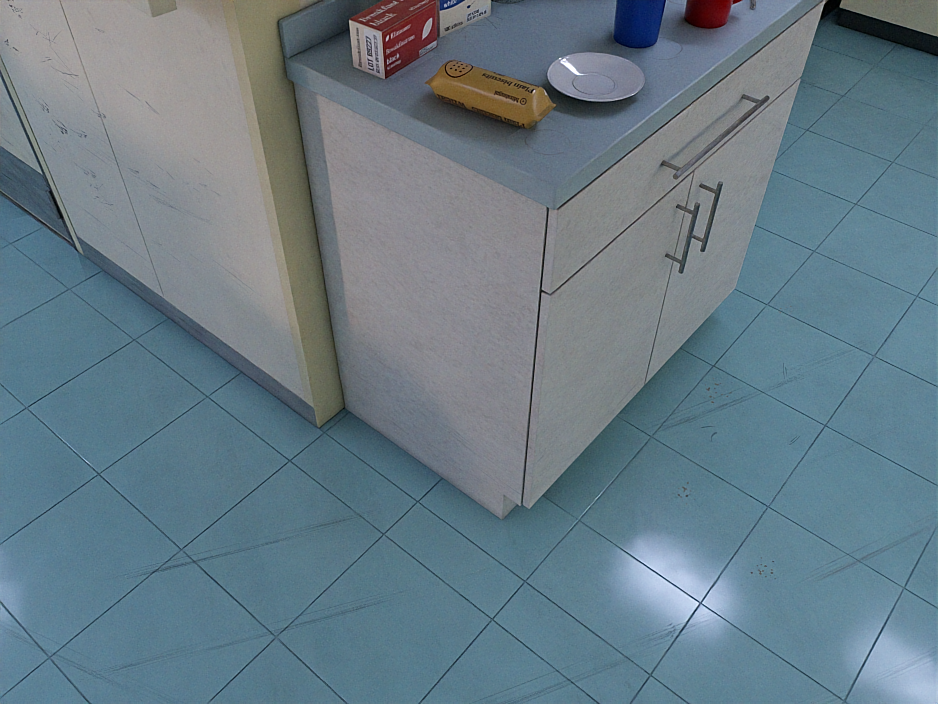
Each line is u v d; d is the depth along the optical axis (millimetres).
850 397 2080
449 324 1524
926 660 1626
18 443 1954
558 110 1278
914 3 3170
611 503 1859
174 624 1656
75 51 1709
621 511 1845
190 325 2165
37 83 1929
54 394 2056
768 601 1705
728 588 1723
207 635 1642
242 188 1575
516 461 1641
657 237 1550
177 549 1770
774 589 1723
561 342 1426
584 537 1800
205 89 1461
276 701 1556
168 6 1196
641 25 1383
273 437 1974
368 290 1645
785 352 2182
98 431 1980
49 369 2112
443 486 1884
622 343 1684
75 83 1796
